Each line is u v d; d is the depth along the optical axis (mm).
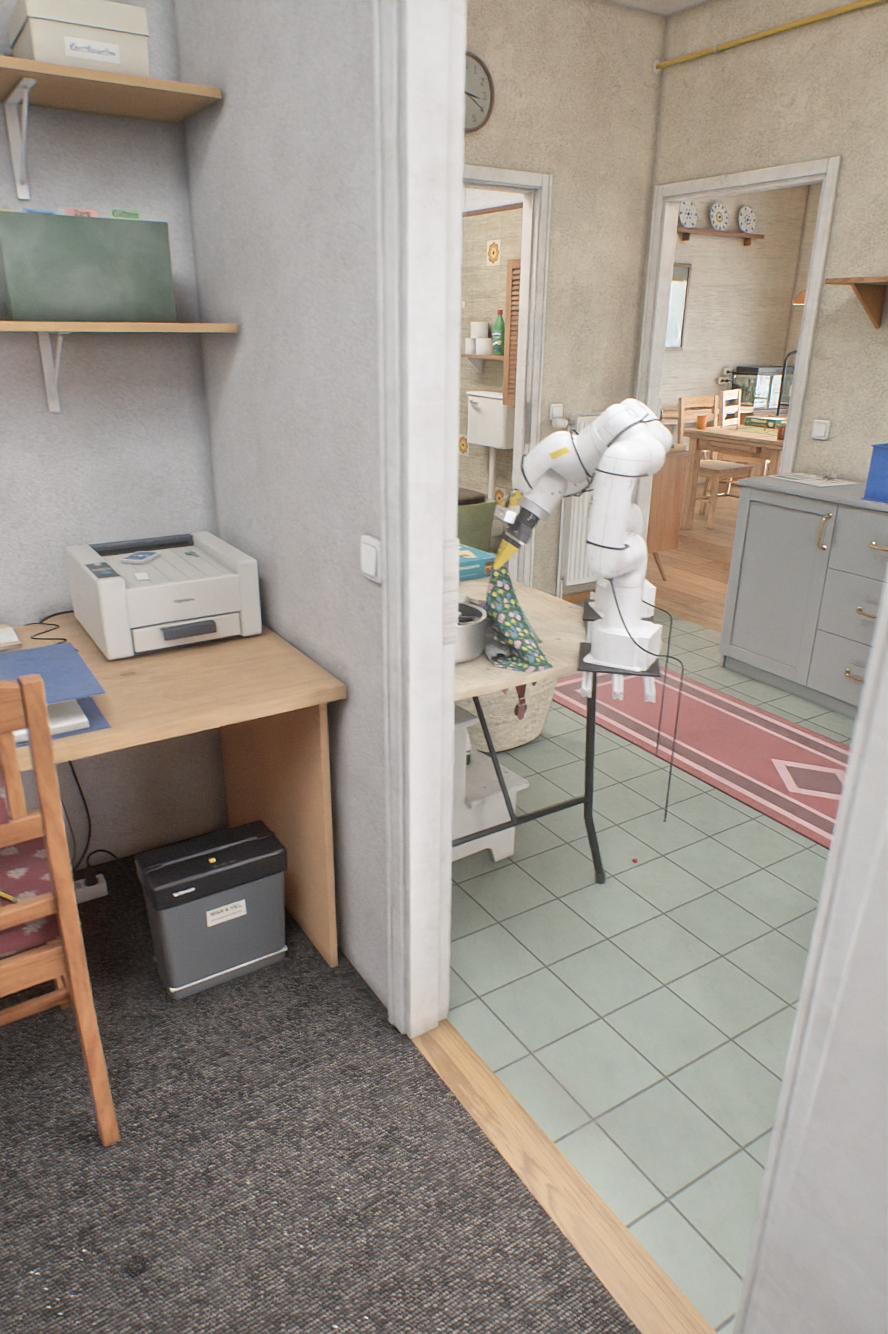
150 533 2315
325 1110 1751
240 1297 1413
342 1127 1714
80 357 2095
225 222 1945
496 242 5424
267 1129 1708
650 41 4090
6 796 1387
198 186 2041
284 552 2018
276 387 1878
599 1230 1524
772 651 3780
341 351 1598
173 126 2045
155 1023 1962
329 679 1866
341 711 1912
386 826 1784
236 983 2084
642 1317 1391
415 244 1352
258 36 1641
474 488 6130
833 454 3796
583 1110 1757
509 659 2027
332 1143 1680
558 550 4781
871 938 764
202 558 2158
